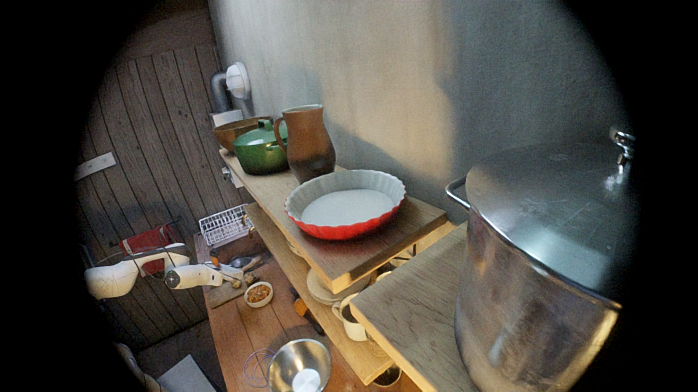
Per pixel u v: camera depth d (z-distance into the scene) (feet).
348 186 1.921
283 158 2.451
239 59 4.162
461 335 0.712
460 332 0.722
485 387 0.597
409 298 0.996
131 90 4.633
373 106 1.760
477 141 1.215
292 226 1.575
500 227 0.442
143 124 5.001
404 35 1.325
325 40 1.934
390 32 1.394
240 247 6.112
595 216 0.365
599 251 0.322
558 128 0.896
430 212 1.544
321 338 3.472
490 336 0.542
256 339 3.527
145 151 5.190
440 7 1.094
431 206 1.606
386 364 1.742
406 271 1.129
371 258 1.239
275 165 2.444
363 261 1.220
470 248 0.614
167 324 6.627
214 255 3.333
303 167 1.895
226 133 3.033
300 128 1.810
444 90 1.261
